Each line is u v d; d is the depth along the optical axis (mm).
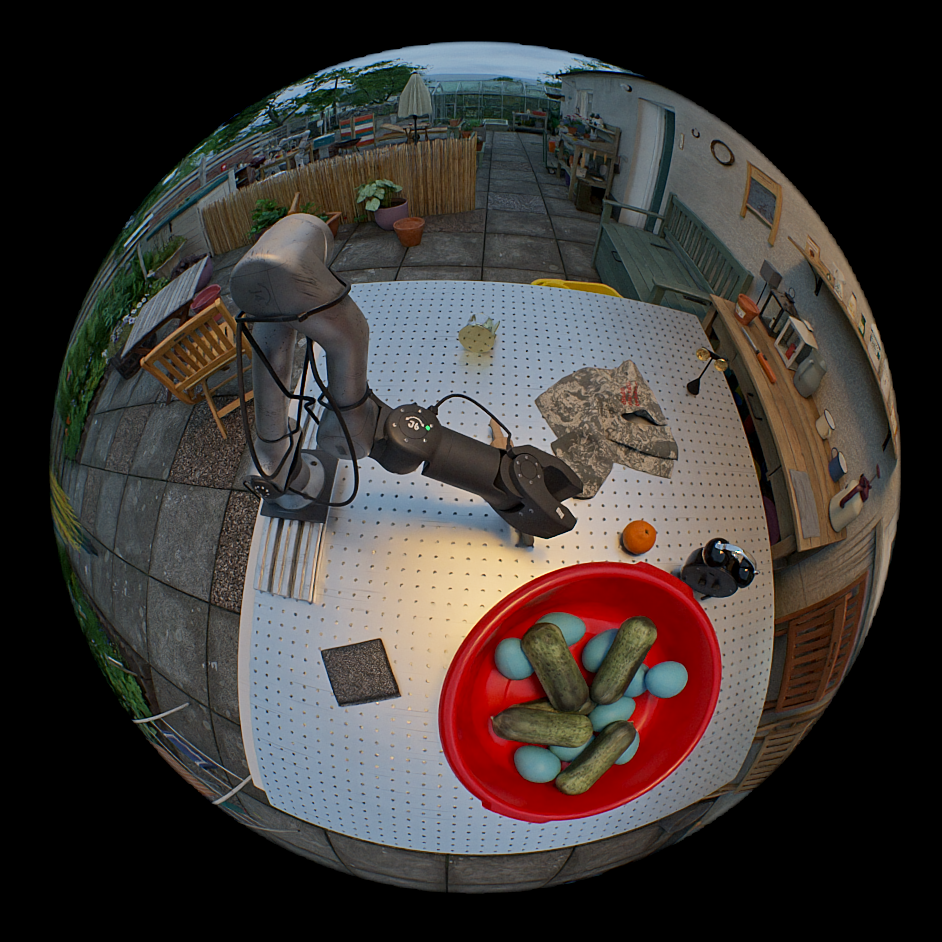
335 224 2558
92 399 1899
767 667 453
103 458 1656
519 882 486
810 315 756
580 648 511
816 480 749
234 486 1601
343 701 453
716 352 1719
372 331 812
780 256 890
